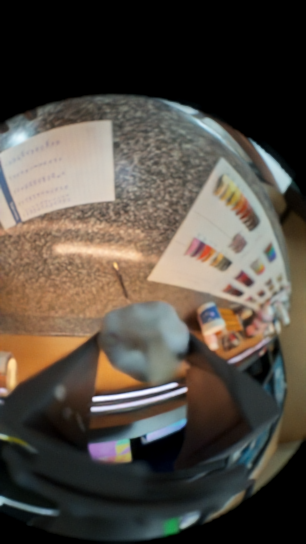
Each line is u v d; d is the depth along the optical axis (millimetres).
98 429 101
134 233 198
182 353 66
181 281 321
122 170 94
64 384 51
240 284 325
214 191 95
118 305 417
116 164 85
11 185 74
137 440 274
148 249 231
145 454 189
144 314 67
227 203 104
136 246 224
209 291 368
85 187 115
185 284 334
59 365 58
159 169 88
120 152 67
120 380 413
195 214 148
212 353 52
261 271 233
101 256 241
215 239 188
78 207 144
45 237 180
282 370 452
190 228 176
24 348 380
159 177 100
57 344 420
